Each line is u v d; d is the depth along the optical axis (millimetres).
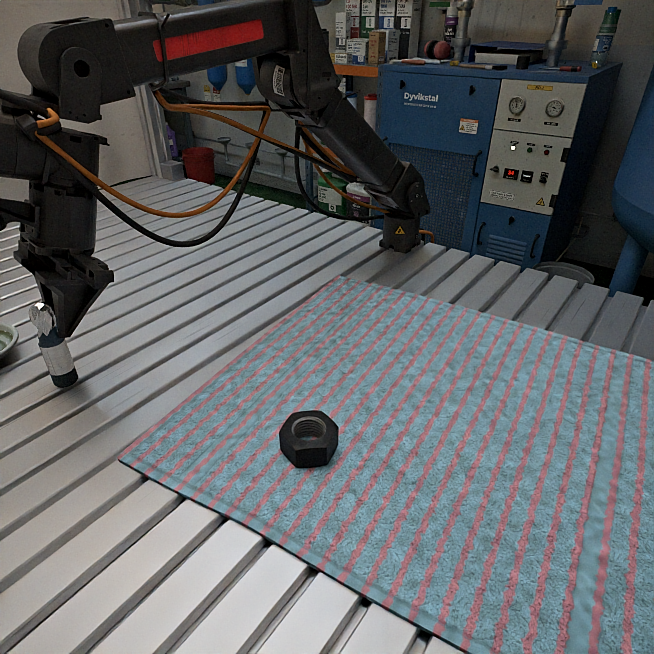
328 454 439
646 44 2314
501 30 2630
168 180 1185
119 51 433
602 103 2247
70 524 401
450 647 324
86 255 498
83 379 560
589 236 2809
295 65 538
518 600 345
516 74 2033
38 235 462
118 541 387
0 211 434
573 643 322
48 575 366
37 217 455
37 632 333
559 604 343
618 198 1930
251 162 627
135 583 360
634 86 2404
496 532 388
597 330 635
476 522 395
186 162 4040
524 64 2106
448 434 476
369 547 377
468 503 410
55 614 343
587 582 356
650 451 458
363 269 784
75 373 547
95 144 459
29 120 401
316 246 860
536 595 348
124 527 398
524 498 415
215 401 516
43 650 324
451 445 464
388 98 2401
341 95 615
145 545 384
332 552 374
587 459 450
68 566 371
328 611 342
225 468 442
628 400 517
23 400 526
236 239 886
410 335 619
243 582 359
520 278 756
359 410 504
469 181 2391
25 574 379
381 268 787
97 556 377
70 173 443
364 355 583
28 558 377
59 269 472
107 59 430
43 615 349
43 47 398
